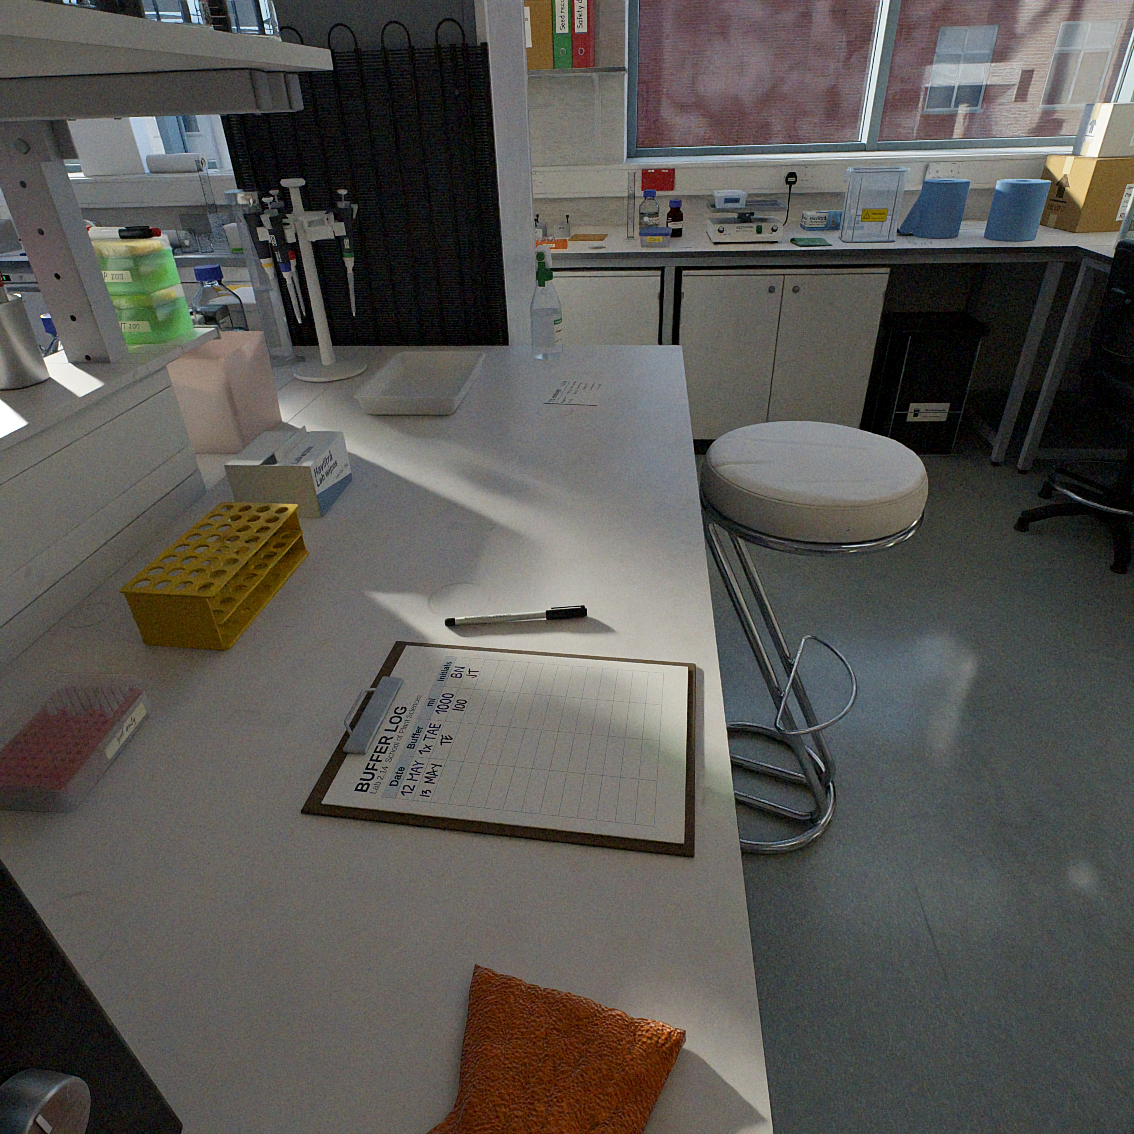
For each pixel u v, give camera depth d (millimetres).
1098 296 3438
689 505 1045
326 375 1577
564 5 2843
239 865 563
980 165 3178
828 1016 1303
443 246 1702
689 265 2893
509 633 803
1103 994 1321
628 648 774
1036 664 2086
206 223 3660
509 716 686
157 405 1010
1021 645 2160
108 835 591
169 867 564
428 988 480
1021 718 1908
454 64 1514
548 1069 424
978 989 1335
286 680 747
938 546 2646
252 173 1656
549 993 460
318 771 642
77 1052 323
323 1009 471
